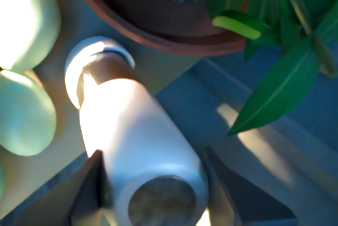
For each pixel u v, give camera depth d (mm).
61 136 428
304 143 357
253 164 395
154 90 438
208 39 279
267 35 128
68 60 386
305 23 110
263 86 109
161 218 203
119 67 324
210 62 582
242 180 182
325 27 105
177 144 207
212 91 535
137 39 249
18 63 343
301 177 349
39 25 328
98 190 208
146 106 249
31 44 332
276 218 151
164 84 439
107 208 201
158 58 427
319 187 330
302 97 110
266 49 534
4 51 334
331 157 328
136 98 259
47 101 371
